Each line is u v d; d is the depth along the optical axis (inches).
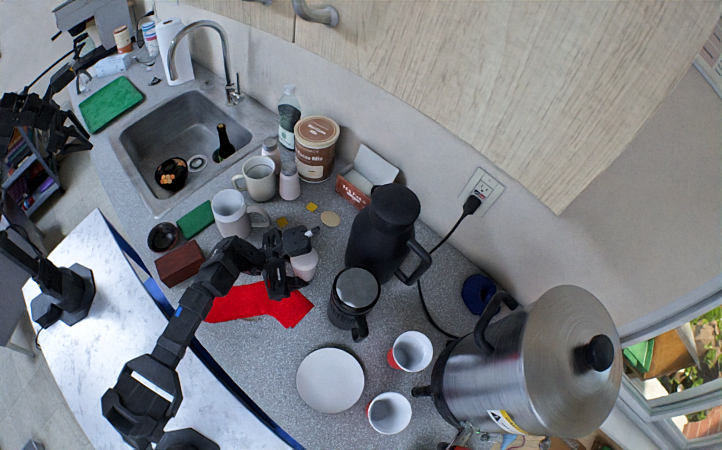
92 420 18.96
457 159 24.09
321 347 24.29
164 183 33.78
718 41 4.28
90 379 21.21
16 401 30.16
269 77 33.28
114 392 10.91
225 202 26.12
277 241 23.64
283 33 10.04
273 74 32.39
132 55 43.54
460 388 16.12
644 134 11.78
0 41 21.50
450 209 28.41
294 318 24.98
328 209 31.21
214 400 24.18
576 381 10.07
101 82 38.21
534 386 10.33
